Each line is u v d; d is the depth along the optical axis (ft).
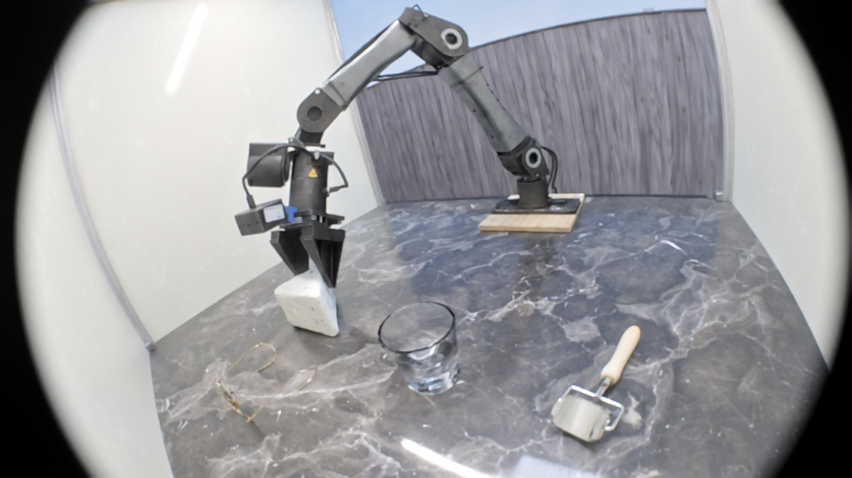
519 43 7.692
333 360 1.132
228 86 1.926
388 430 0.775
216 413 0.892
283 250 1.409
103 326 0.818
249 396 0.980
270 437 0.781
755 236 0.994
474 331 1.121
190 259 1.811
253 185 1.344
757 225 0.983
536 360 0.899
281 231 1.406
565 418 0.627
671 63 5.454
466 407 0.801
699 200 1.543
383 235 2.418
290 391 0.990
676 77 5.563
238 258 2.147
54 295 0.465
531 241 1.690
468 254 1.742
